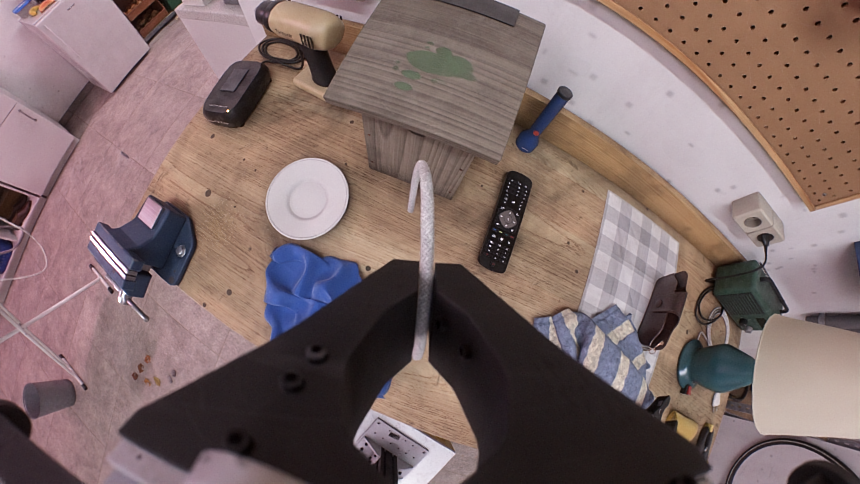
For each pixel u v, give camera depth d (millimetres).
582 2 268
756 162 273
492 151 260
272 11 309
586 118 459
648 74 304
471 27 258
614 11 238
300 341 51
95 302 1110
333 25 312
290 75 524
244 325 409
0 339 518
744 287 393
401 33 259
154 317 1162
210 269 423
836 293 286
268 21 321
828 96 121
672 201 462
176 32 1641
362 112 271
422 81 260
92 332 1063
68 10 756
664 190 453
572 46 343
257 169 470
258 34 593
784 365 199
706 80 230
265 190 463
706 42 192
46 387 755
